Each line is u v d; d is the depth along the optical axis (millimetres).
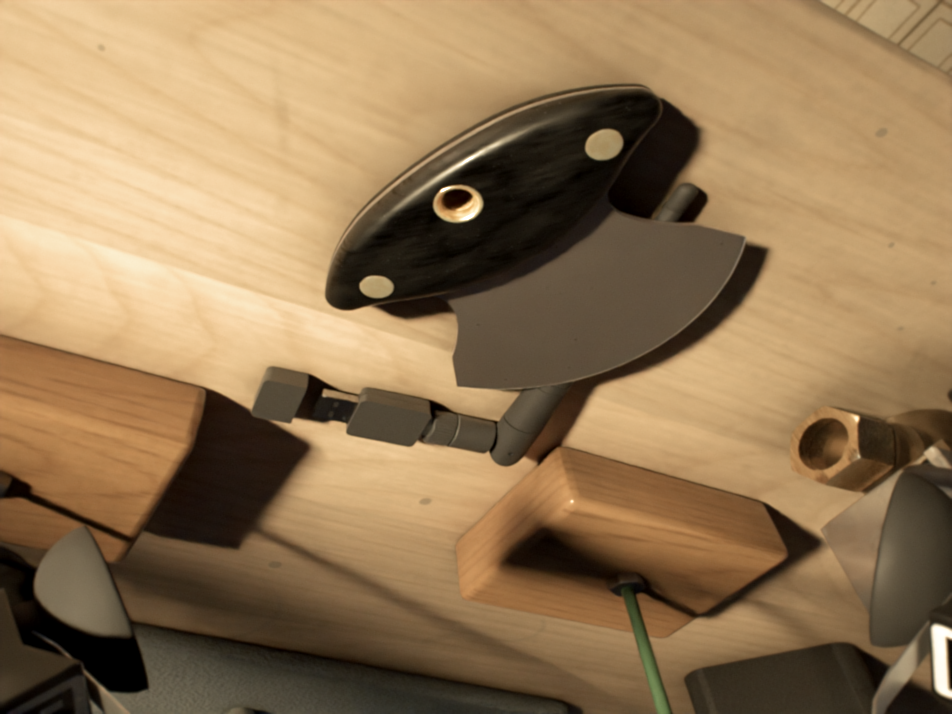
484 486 339
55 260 248
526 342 267
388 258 231
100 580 156
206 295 261
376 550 365
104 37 203
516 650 438
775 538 337
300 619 402
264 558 364
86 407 256
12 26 200
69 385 260
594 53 214
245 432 306
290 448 314
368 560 370
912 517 154
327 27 205
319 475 327
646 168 239
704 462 337
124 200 235
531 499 320
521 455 306
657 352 292
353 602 394
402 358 285
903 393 316
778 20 211
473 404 304
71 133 220
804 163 242
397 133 226
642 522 309
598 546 317
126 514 284
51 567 162
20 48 204
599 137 210
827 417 304
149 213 239
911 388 314
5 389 247
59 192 232
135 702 440
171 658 410
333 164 232
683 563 330
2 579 360
